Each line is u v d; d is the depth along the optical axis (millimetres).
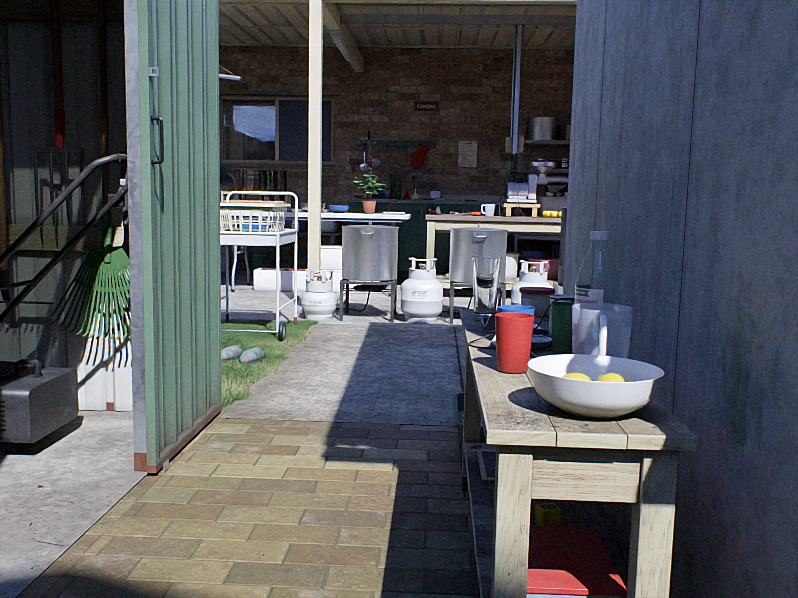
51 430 2741
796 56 1098
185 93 2699
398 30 8192
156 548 1991
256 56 9315
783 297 1118
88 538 2041
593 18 2577
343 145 9392
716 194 1398
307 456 2727
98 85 3087
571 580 1331
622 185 2110
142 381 2503
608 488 1163
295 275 5441
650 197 1830
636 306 1930
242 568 1893
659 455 1142
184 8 2663
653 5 1849
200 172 2903
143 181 2374
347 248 5781
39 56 3068
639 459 1155
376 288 5848
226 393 3519
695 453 1471
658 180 1767
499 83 9201
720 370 1355
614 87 2239
